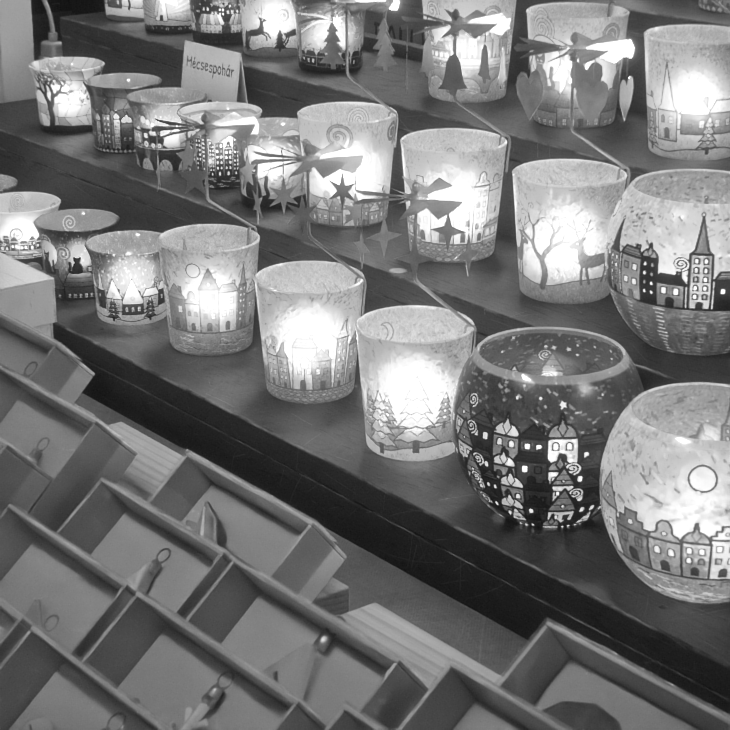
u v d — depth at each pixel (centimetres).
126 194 147.9
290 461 114.7
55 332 136.4
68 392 103.8
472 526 102.7
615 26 127.3
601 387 98.9
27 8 174.6
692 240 103.0
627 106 114.7
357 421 117.6
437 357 108.6
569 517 101.4
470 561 102.3
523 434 98.6
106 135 154.1
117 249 138.3
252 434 117.6
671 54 118.3
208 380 124.6
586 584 96.0
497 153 122.6
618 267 106.3
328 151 119.2
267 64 152.4
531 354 107.6
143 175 147.5
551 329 106.1
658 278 104.2
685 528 90.4
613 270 107.0
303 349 118.6
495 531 102.1
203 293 126.8
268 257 133.8
